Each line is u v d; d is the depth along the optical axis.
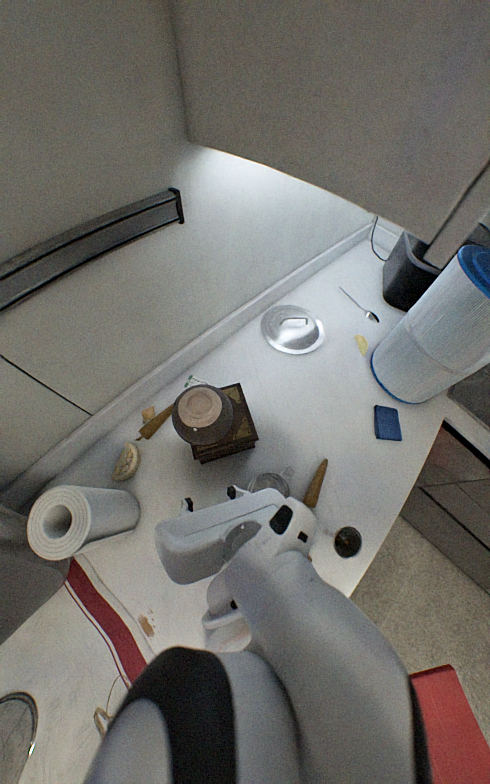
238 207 0.397
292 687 0.129
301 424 0.578
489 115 0.103
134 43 0.168
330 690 0.115
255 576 0.195
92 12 0.150
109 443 0.520
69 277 0.267
